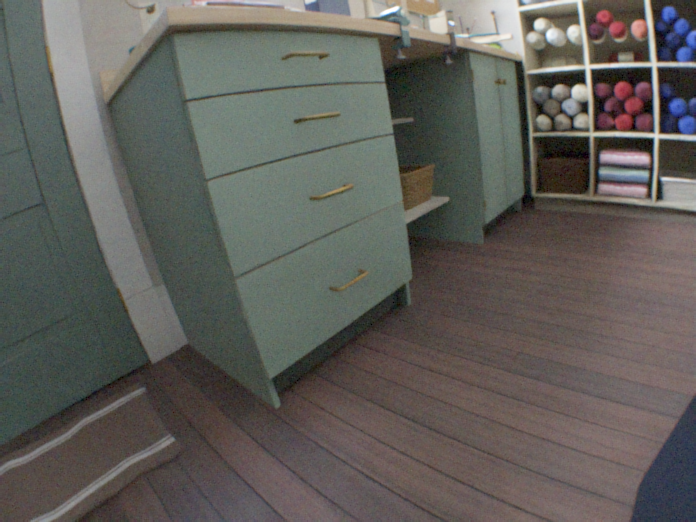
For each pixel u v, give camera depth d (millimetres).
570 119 1662
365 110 893
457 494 558
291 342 833
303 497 608
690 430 335
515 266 1333
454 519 514
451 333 1019
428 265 1490
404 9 872
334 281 907
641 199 1535
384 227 1021
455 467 612
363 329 1124
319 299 879
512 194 1773
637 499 420
